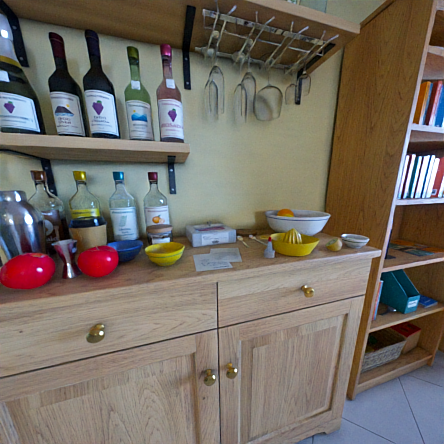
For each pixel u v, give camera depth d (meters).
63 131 0.511
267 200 0.875
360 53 0.740
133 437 0.497
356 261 0.593
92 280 0.410
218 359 0.529
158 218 0.635
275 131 0.810
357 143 0.780
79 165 0.636
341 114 0.839
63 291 0.367
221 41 0.611
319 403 0.714
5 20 0.446
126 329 0.422
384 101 0.674
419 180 0.779
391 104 0.654
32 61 0.548
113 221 0.612
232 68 0.706
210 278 0.434
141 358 0.450
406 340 0.988
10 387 0.378
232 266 0.476
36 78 0.558
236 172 0.801
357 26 0.580
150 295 0.420
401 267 0.785
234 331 0.513
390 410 0.864
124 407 0.468
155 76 0.642
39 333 0.371
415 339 1.076
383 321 0.868
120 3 0.483
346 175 0.839
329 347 0.654
